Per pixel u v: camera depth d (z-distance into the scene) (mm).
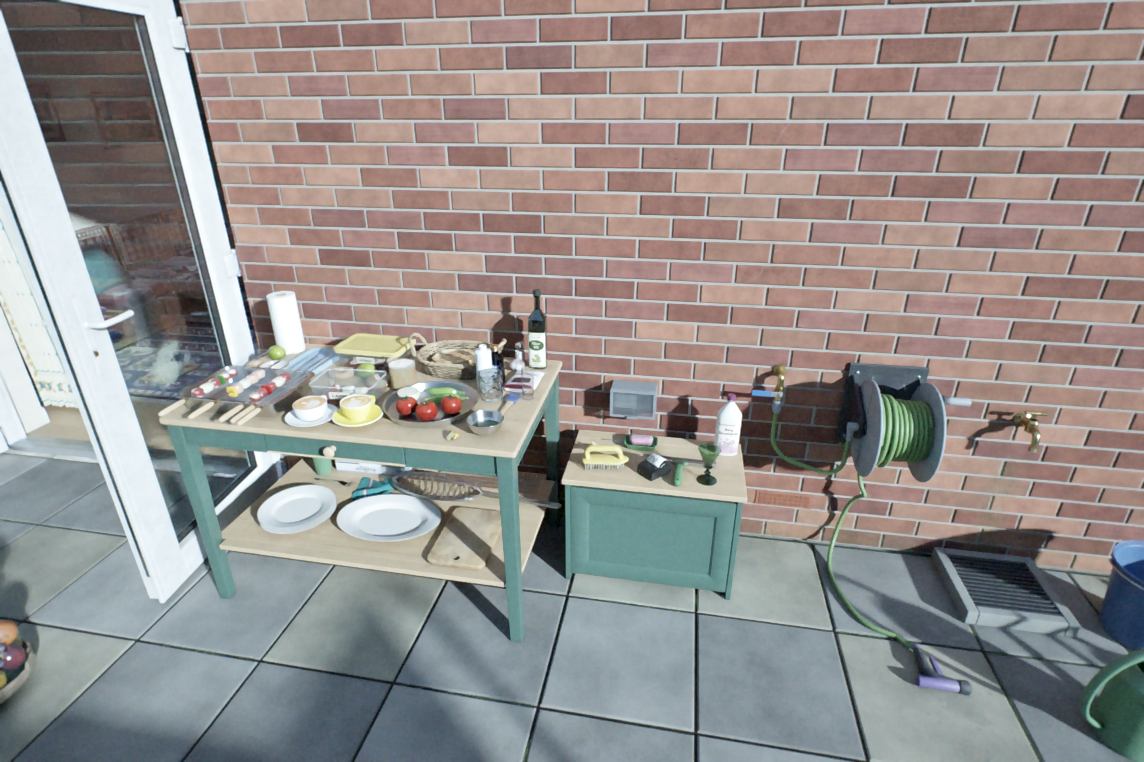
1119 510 2214
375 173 2215
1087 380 2053
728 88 1899
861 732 1755
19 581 2318
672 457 2230
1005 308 2009
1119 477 2165
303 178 2279
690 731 1759
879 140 1881
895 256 2006
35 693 1877
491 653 2005
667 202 2070
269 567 2380
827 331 2152
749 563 2386
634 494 2105
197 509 2067
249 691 1879
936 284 2019
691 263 2139
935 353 2109
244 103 2200
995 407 2146
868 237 1998
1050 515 2269
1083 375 2049
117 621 2136
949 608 2170
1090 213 1857
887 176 1917
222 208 6526
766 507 2479
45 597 2244
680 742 1725
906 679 1908
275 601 2219
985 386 2123
